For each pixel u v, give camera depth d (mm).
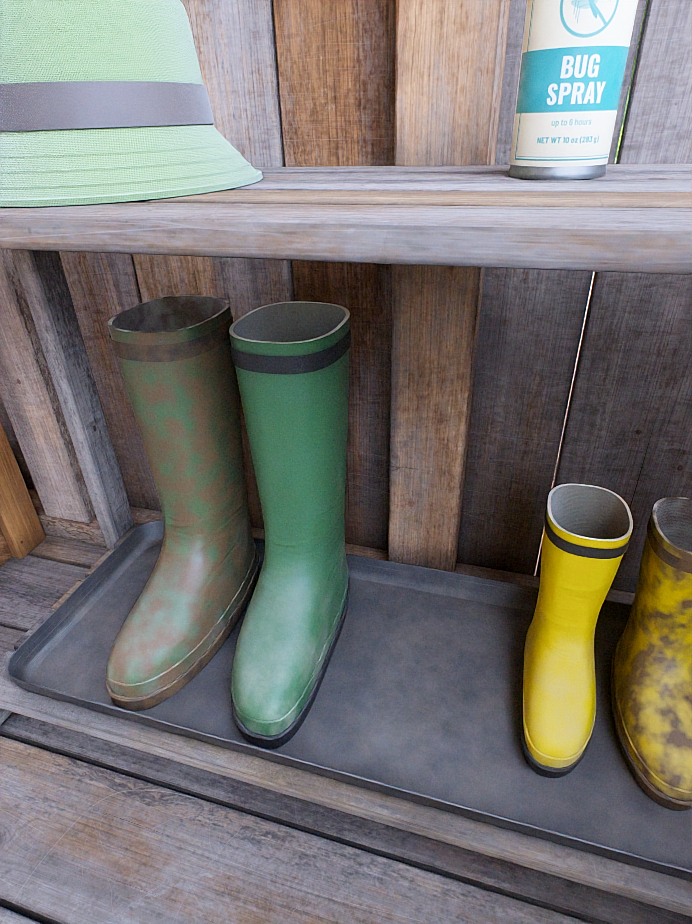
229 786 614
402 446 693
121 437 918
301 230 264
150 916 516
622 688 560
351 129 594
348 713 593
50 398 832
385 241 255
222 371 579
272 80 592
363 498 838
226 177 394
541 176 386
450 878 535
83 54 335
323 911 515
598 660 641
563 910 516
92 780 624
